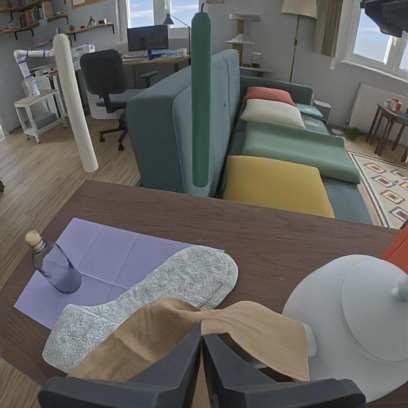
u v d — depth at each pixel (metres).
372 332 0.101
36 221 1.352
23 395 0.573
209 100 0.199
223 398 0.051
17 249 1.164
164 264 0.270
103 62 1.440
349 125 2.370
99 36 2.382
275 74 2.335
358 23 1.631
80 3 2.039
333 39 1.694
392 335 0.095
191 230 0.331
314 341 0.123
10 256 1.119
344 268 0.153
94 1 2.017
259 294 0.254
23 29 2.149
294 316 0.155
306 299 0.152
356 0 1.473
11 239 1.220
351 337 0.109
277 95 1.629
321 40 1.749
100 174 1.747
